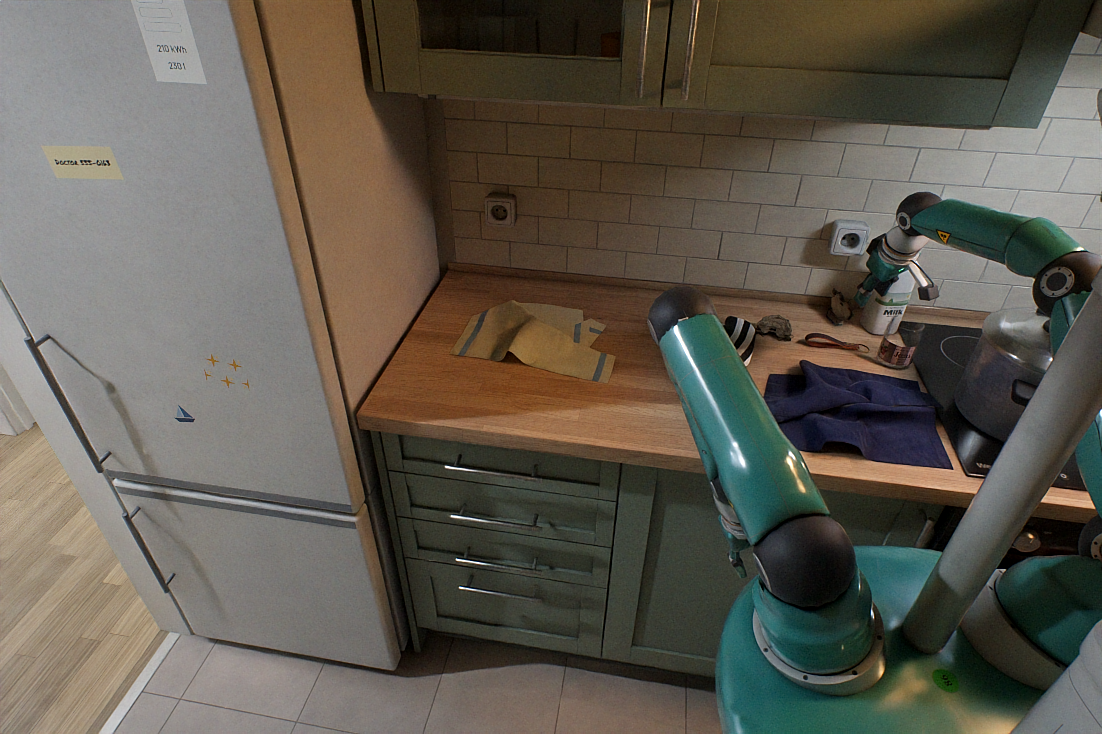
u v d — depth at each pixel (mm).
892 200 1463
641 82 1069
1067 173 1371
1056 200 1404
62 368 1279
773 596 753
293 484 1364
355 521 1402
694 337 839
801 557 706
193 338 1171
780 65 1065
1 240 1116
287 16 937
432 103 1525
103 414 1339
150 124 941
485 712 1715
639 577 1482
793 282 1617
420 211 1554
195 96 904
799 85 1071
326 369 1174
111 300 1152
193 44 862
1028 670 795
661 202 1558
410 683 1775
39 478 2370
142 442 1370
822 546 707
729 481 769
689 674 1790
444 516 1477
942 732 757
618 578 1498
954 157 1390
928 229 1044
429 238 1638
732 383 802
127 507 1521
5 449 2489
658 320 874
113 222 1053
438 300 1635
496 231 1678
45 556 2096
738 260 1609
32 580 2024
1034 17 964
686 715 1714
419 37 1133
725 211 1543
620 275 1689
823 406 1262
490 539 1497
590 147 1511
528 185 1591
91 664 1809
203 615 1757
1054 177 1378
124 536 1633
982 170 1395
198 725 1681
